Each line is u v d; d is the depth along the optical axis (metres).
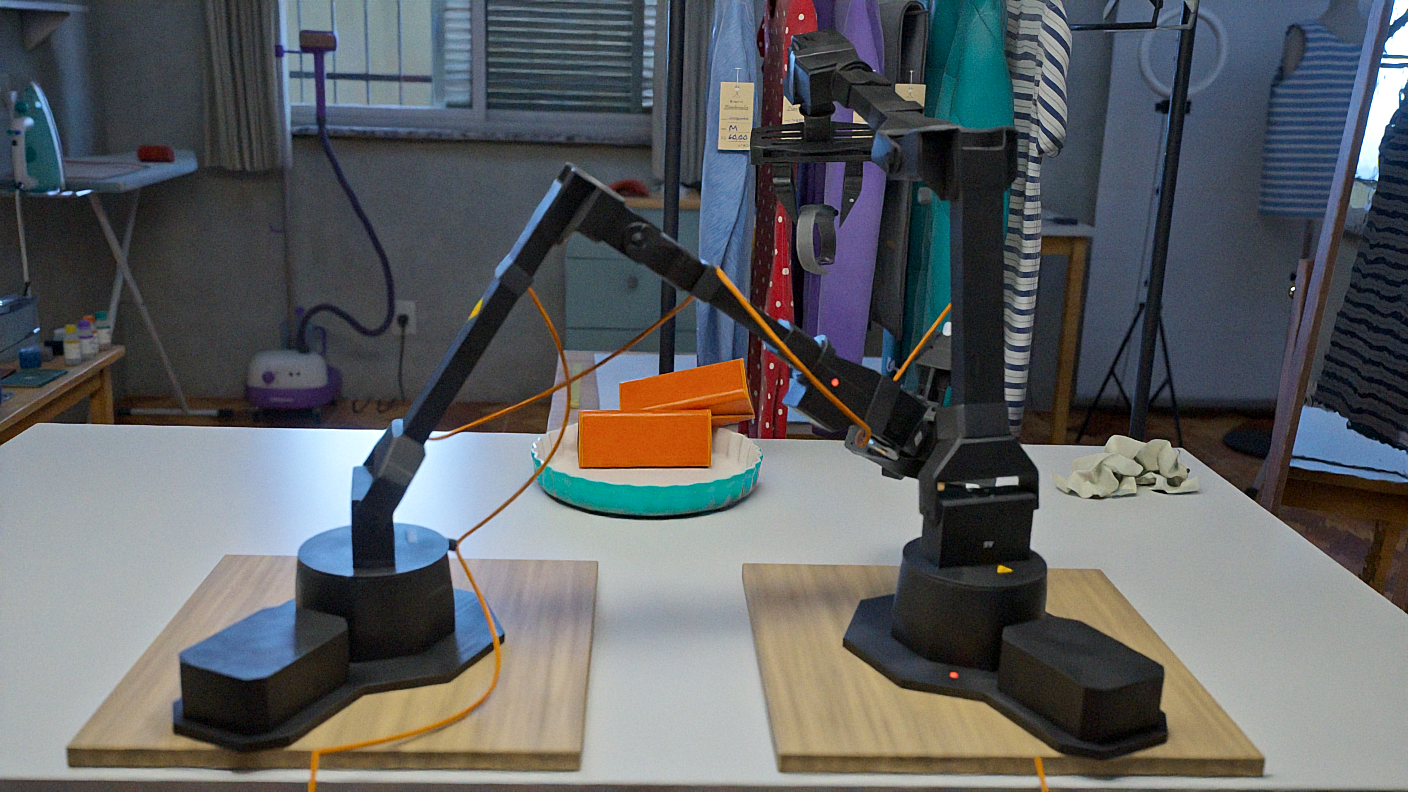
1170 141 2.077
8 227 3.638
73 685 1.050
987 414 1.093
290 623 1.011
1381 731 1.054
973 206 1.077
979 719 1.014
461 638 1.098
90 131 4.203
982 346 1.089
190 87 4.324
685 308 4.246
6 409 2.589
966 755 0.963
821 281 1.883
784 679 1.067
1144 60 4.080
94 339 3.038
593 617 1.180
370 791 0.935
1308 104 4.066
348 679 1.017
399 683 1.023
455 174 4.456
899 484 1.622
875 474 1.657
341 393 4.623
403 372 4.619
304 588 1.055
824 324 1.885
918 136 1.081
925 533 1.110
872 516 1.505
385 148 4.418
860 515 1.507
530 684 1.043
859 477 1.643
